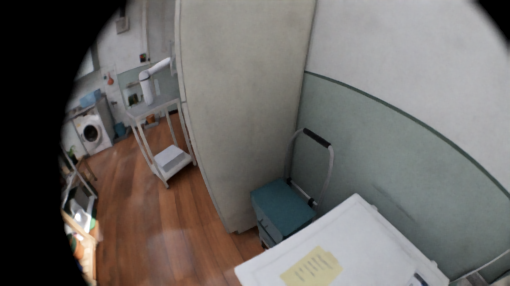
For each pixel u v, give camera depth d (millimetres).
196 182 1545
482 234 280
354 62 497
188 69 400
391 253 431
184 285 796
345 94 586
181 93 435
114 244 754
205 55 407
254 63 539
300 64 664
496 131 212
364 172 644
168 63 903
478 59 186
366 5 347
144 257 821
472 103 249
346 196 777
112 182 1205
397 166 514
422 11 235
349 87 559
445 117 329
